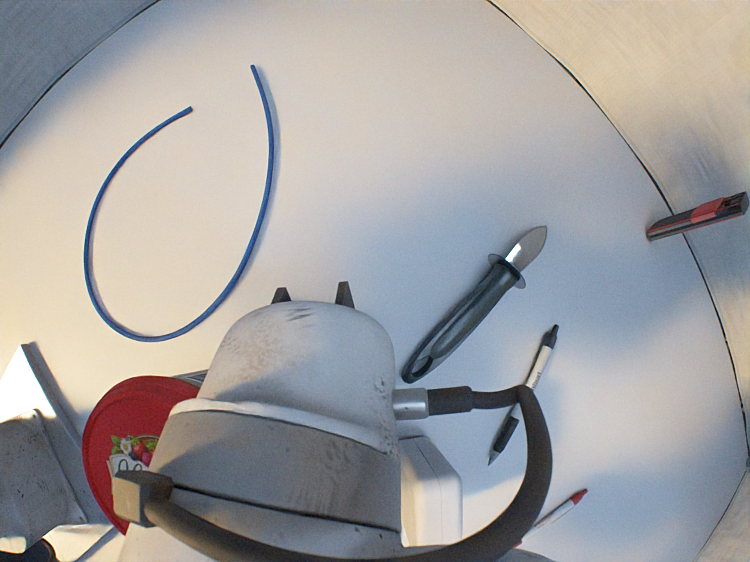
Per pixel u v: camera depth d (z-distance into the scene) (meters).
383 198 0.256
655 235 0.282
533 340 0.263
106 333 0.210
